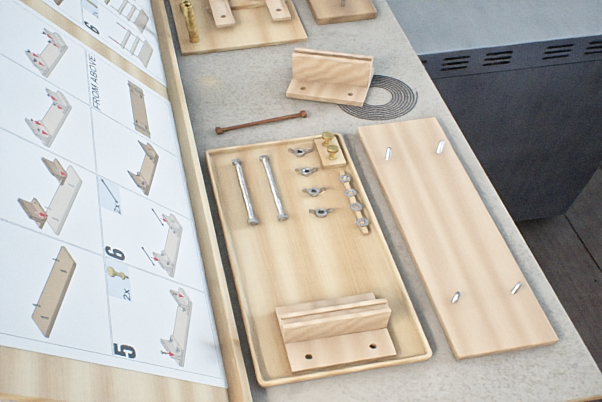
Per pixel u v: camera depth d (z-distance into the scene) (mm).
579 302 1460
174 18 948
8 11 620
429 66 1012
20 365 411
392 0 1069
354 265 685
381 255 693
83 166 585
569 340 633
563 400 596
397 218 712
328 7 945
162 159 719
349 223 719
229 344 609
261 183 757
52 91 609
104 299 511
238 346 613
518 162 1317
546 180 1403
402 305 655
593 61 1063
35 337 433
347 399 600
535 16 1036
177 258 634
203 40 915
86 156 598
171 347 550
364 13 937
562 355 623
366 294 653
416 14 1044
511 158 1298
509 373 613
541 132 1230
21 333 425
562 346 629
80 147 597
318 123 821
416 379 611
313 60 820
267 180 760
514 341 619
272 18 922
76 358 453
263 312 653
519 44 999
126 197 617
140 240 597
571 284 1489
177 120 797
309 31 935
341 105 839
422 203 723
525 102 1136
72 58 673
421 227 703
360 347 618
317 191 740
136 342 516
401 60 893
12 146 518
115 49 769
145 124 730
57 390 425
